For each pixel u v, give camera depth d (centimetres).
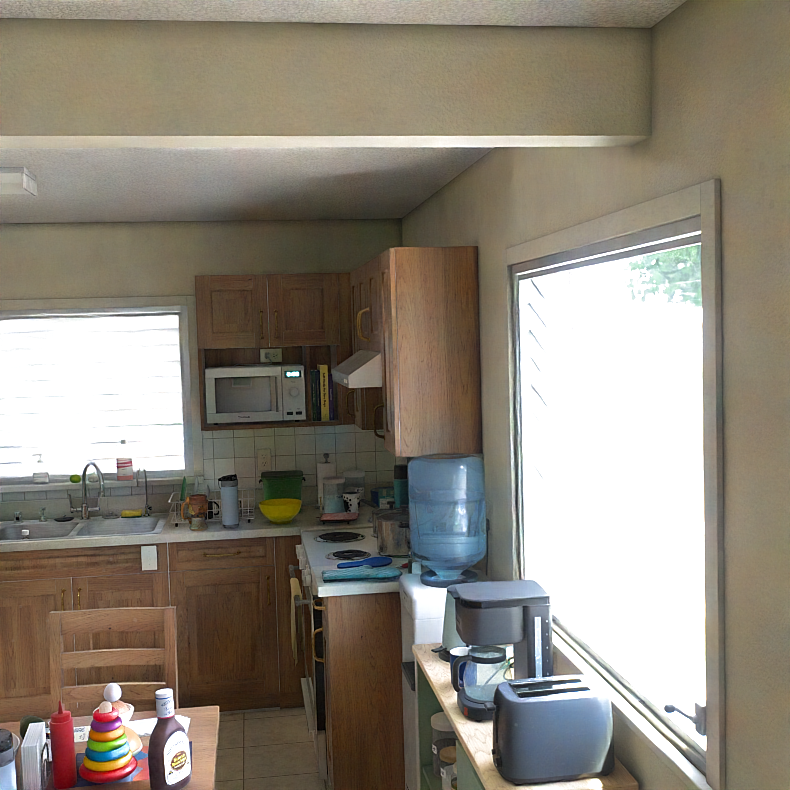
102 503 526.4
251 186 412.4
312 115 199.6
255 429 537.1
